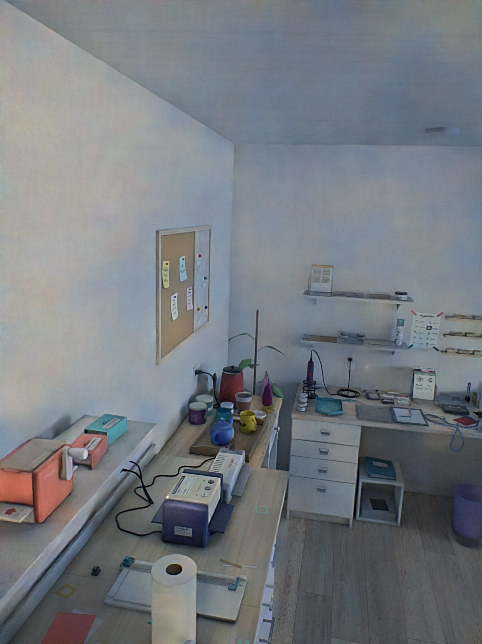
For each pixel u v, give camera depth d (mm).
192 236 2697
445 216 3382
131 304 1991
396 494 3532
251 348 3825
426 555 3097
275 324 3753
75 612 1417
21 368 1317
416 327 3560
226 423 2514
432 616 2628
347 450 3210
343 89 1875
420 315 3539
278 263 3659
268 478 2159
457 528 3313
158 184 2181
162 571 1256
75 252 1542
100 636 1342
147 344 2193
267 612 2153
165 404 2494
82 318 1615
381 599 2732
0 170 1181
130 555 1656
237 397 2878
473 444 3647
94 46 1464
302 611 2631
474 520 3226
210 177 3005
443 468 3724
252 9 1152
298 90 1915
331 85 1821
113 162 1747
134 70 1711
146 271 2120
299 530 3297
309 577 2877
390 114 2316
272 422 2827
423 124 2544
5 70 1173
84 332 1634
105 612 1421
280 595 2735
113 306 1832
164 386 2458
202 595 1479
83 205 1568
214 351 3435
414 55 1445
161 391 2420
